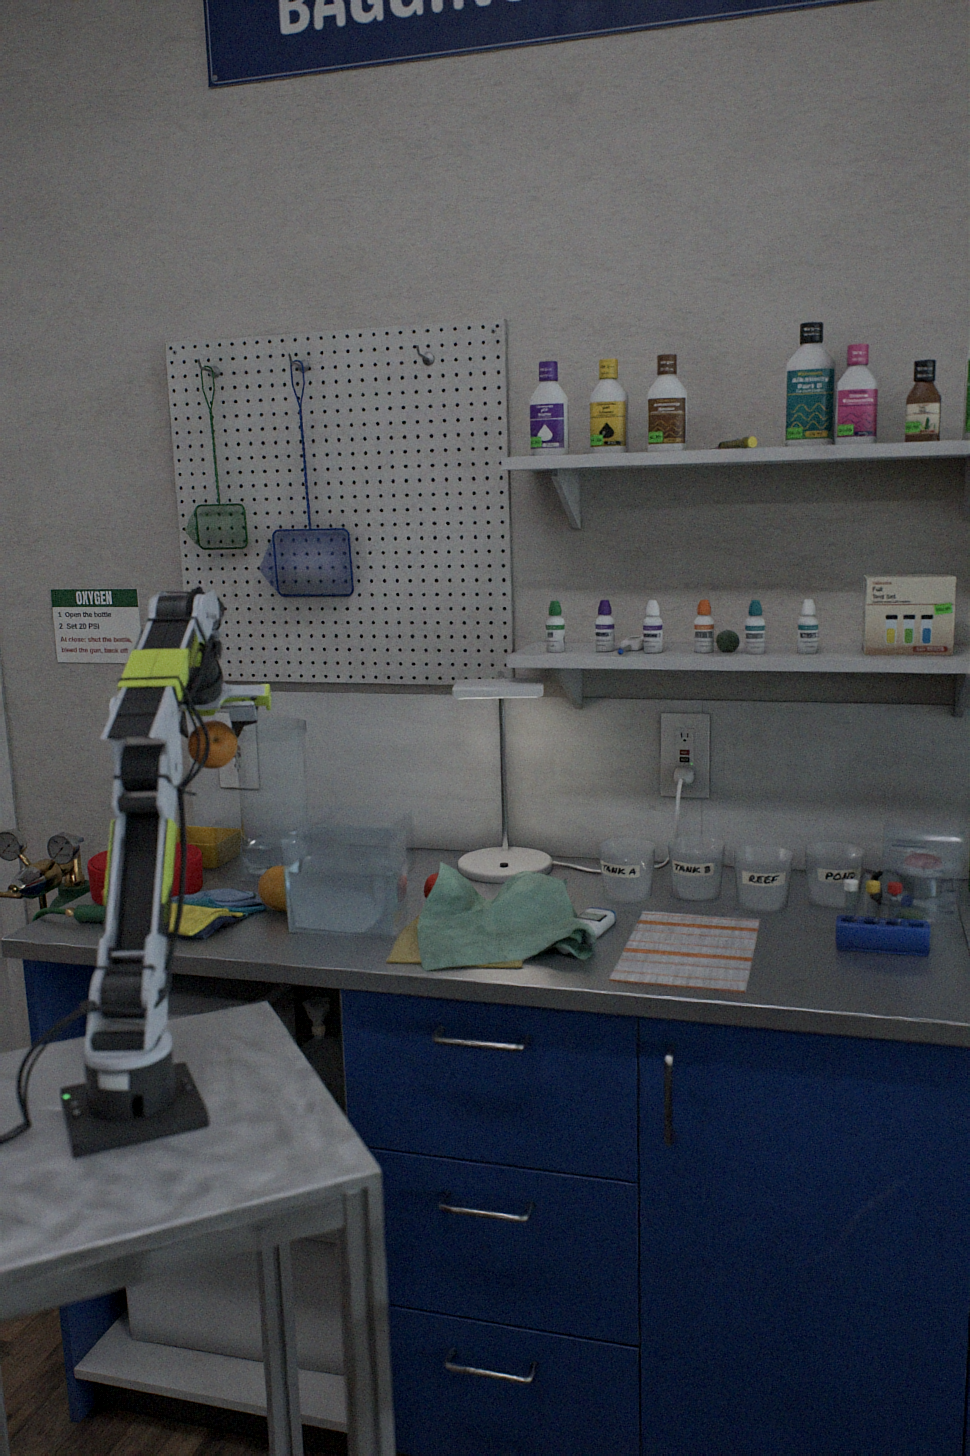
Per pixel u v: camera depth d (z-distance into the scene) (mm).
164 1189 1195
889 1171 1582
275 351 2195
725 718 2102
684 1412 1732
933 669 1808
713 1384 1711
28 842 2571
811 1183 1615
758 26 1895
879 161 1883
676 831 2062
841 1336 1644
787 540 2026
